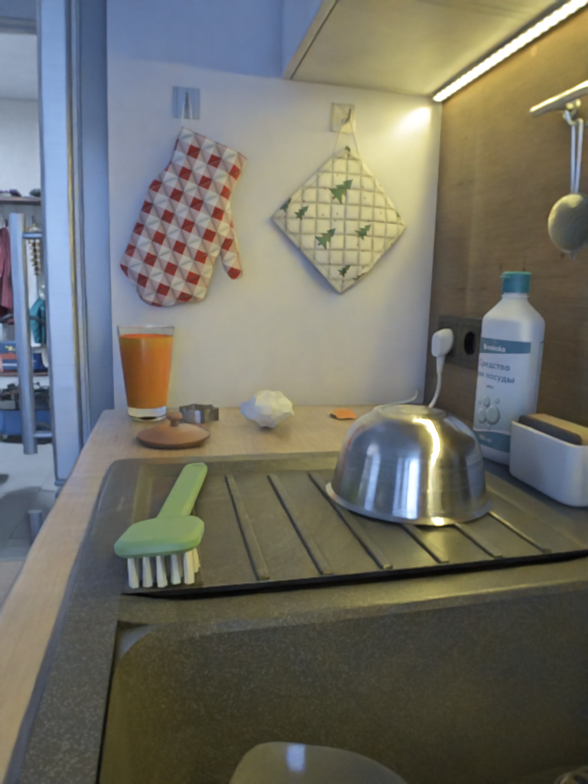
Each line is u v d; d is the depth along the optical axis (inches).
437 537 18.39
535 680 15.50
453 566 15.98
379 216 36.98
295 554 16.96
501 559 16.25
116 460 24.44
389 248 38.74
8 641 12.08
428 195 38.65
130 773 11.47
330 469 25.40
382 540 18.08
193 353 37.09
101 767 8.56
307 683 13.82
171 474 23.96
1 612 13.21
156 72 33.35
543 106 25.14
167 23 32.95
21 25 75.04
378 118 36.87
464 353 34.90
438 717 14.94
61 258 35.05
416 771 15.09
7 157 172.54
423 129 37.69
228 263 34.81
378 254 37.38
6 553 89.11
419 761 15.05
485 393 25.87
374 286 39.01
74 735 9.09
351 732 14.37
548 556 16.72
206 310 36.75
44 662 11.44
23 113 171.16
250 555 16.61
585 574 15.72
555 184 26.67
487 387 25.71
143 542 13.69
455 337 35.96
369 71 33.32
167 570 15.05
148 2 32.49
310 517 19.84
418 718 14.79
